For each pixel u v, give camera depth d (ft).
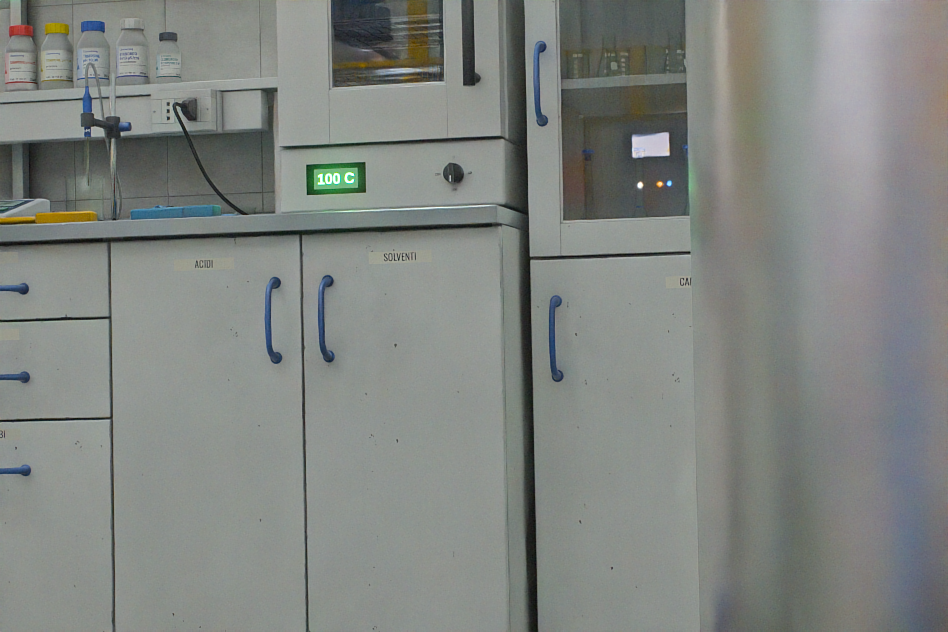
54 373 13.143
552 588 12.863
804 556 2.458
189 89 14.223
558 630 12.847
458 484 12.542
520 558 12.782
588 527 12.826
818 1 2.450
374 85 13.210
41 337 13.170
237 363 12.876
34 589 13.126
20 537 13.158
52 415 13.136
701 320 2.680
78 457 13.089
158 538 12.954
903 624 2.365
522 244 13.063
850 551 2.410
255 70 14.990
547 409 12.906
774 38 2.503
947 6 2.354
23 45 14.720
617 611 12.770
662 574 12.716
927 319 2.357
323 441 12.738
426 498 12.584
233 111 14.165
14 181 15.218
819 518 2.441
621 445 12.797
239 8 15.032
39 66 15.362
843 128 2.424
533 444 13.189
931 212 2.357
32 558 13.135
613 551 12.787
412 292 12.644
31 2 15.392
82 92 14.395
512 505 12.630
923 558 2.354
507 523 12.529
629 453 12.784
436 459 12.577
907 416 2.367
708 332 2.649
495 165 13.038
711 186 2.633
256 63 14.990
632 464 12.778
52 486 13.121
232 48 15.034
